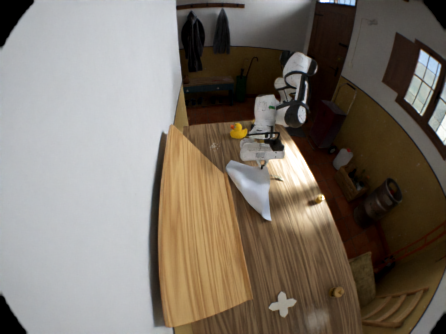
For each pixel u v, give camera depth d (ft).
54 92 0.222
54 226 0.226
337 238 1.765
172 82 2.103
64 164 0.302
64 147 0.302
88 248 0.346
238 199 2.152
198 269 0.996
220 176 2.186
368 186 4.740
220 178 2.155
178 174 1.315
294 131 4.020
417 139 2.396
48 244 0.184
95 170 0.469
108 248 0.459
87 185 0.412
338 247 1.683
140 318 0.460
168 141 1.384
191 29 5.659
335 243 1.724
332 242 1.737
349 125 5.591
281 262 1.628
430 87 1.303
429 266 0.960
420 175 2.393
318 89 7.169
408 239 2.631
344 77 5.078
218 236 1.457
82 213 0.362
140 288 0.589
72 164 0.340
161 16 1.157
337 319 1.053
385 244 3.684
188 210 1.229
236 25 5.967
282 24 5.951
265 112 1.932
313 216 1.991
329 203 5.076
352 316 1.017
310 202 2.129
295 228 1.893
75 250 0.283
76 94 0.329
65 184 0.301
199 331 1.102
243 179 2.239
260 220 1.969
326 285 1.387
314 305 1.247
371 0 1.479
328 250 1.674
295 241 1.784
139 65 0.861
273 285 1.459
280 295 1.354
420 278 0.981
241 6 5.059
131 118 0.816
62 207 0.274
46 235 0.187
